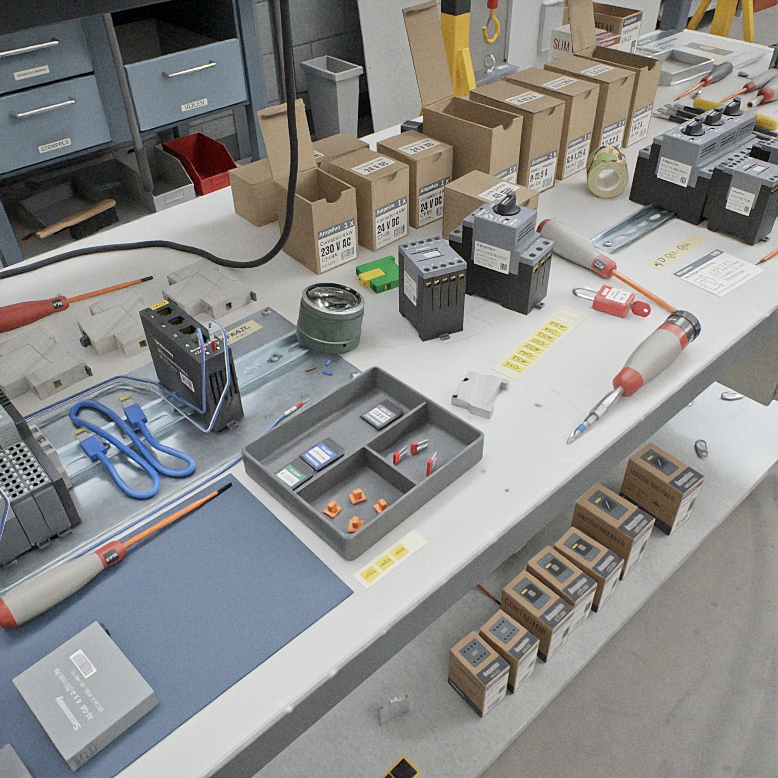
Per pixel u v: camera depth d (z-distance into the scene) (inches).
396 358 28.08
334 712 43.89
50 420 25.61
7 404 21.79
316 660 18.71
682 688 54.84
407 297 29.04
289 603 19.90
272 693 18.06
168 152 102.69
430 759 41.72
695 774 50.21
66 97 79.66
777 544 64.61
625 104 39.96
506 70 120.43
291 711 17.86
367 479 23.22
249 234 35.69
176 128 114.67
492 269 29.79
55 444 24.70
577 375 27.10
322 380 26.98
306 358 27.99
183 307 29.95
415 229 35.75
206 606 19.88
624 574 50.06
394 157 34.60
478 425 25.17
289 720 18.02
